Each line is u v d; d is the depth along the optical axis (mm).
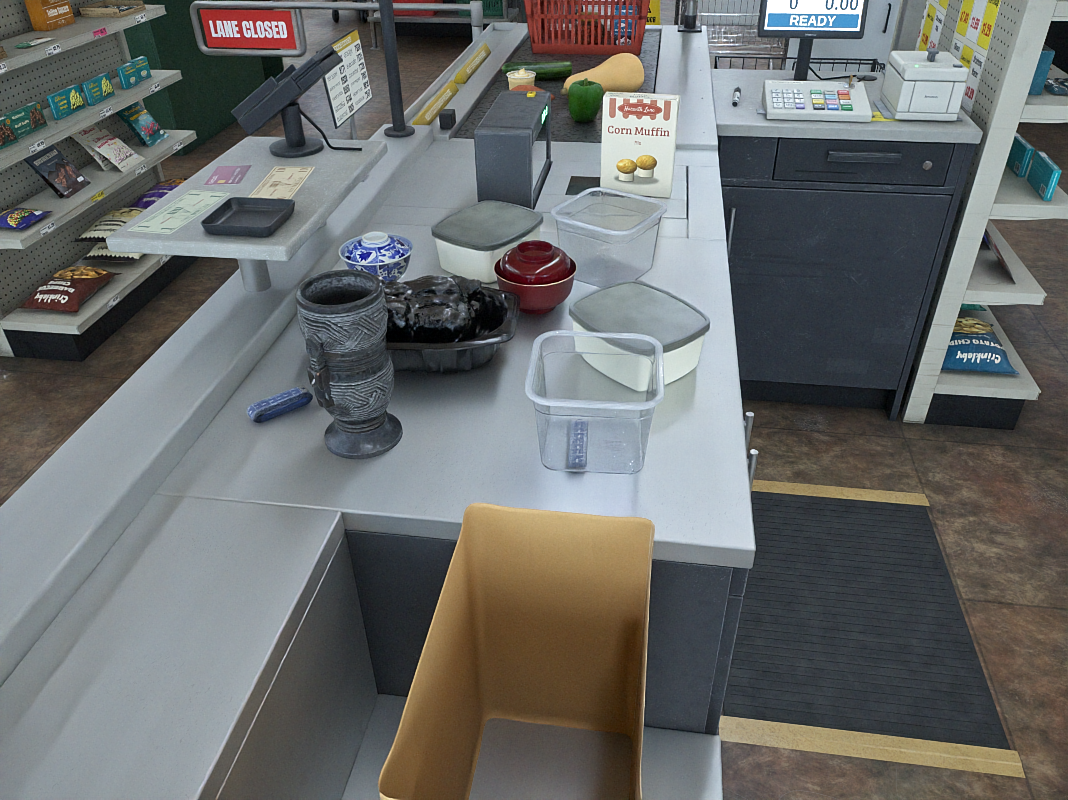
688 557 861
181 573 824
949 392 2373
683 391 1076
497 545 874
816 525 2089
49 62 2906
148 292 3132
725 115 2086
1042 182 2080
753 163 2085
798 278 2241
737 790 1525
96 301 2849
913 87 1977
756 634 1811
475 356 1098
